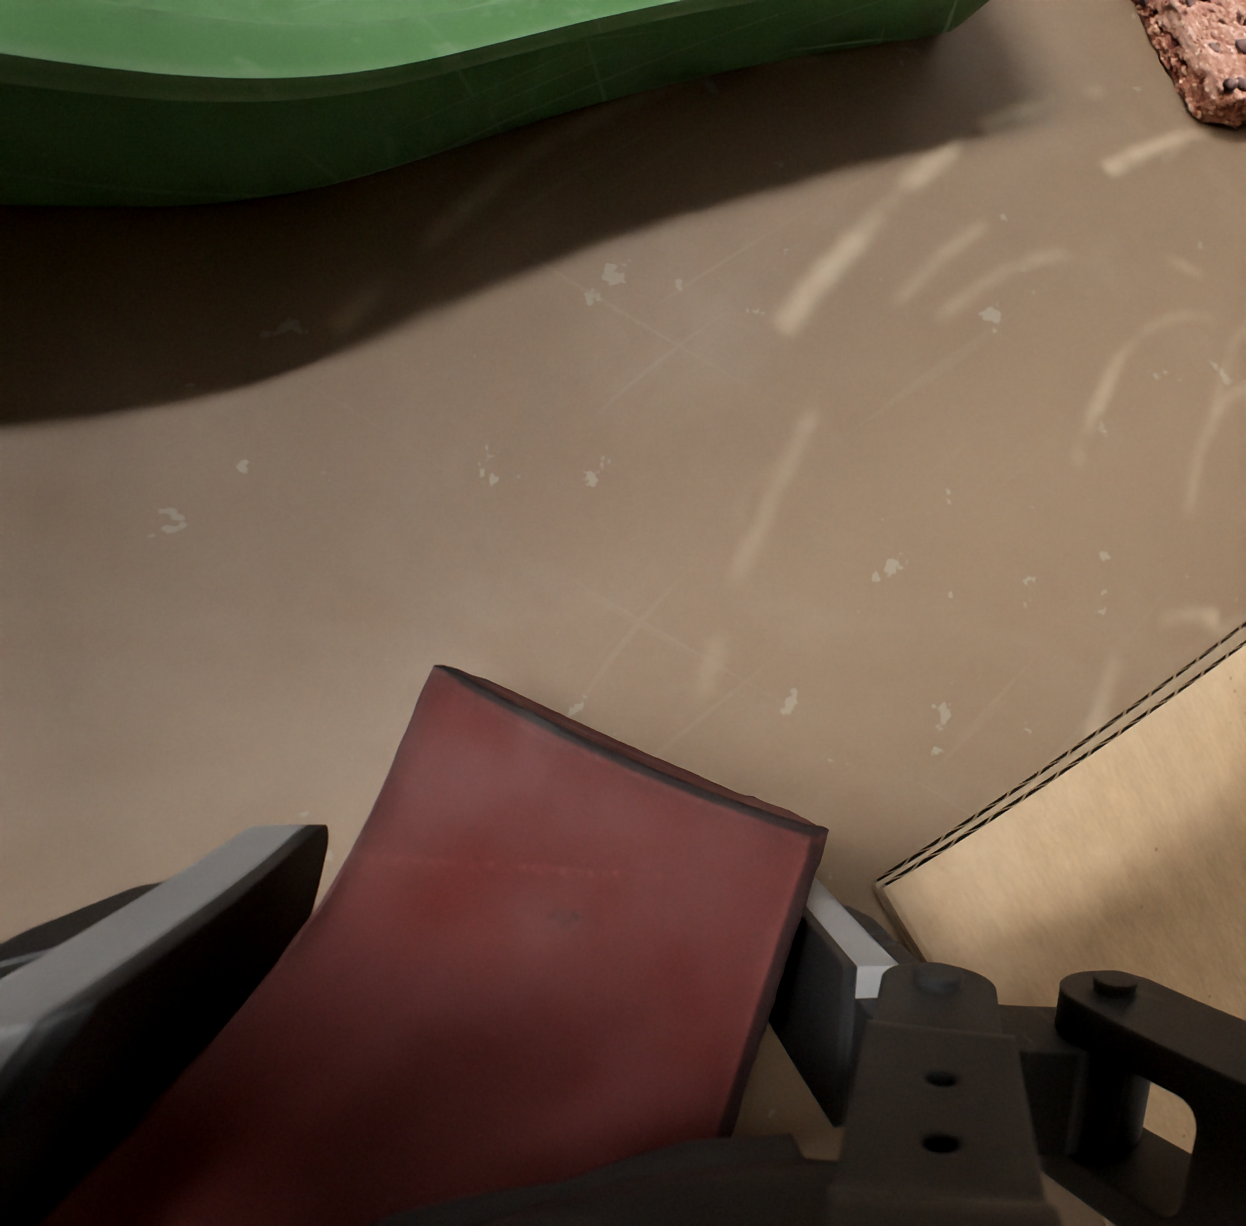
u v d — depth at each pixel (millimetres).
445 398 122
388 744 104
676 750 131
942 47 200
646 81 146
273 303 107
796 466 155
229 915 60
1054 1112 75
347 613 105
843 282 170
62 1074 50
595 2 107
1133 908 151
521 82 119
